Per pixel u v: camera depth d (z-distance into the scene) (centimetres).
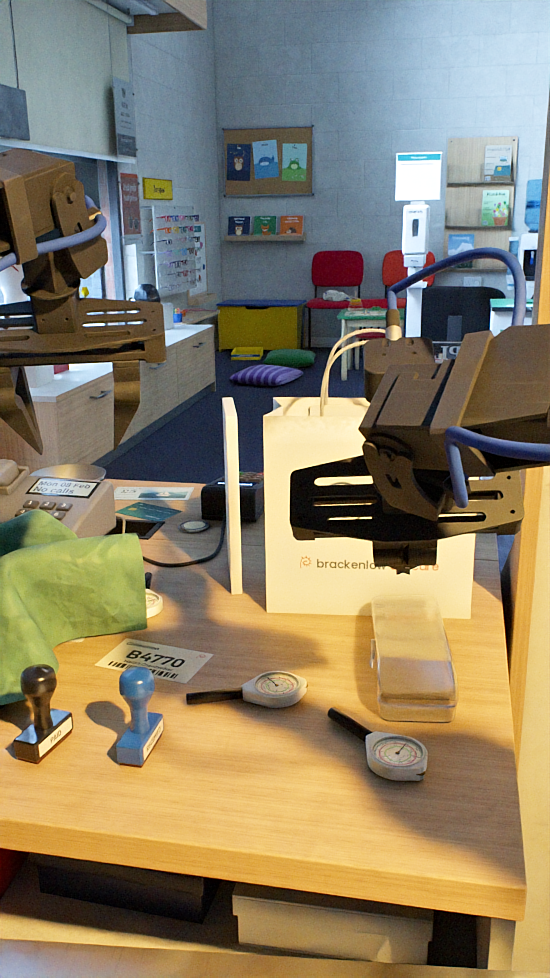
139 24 541.3
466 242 730.3
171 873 81.7
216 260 765.4
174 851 60.9
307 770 68.2
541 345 42.0
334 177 738.7
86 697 79.0
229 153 748.7
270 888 79.2
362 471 57.6
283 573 93.7
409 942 77.0
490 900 56.9
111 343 60.4
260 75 725.8
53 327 60.6
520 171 708.3
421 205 344.6
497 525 54.8
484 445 36.8
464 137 708.9
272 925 79.2
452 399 42.3
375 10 693.7
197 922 83.1
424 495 48.7
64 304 59.4
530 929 108.0
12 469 118.1
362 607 94.0
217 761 69.5
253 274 777.7
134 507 129.9
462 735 72.5
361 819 62.6
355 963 58.5
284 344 749.0
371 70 707.6
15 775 68.1
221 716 75.7
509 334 43.6
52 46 446.1
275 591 94.4
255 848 59.9
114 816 63.3
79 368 423.0
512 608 97.9
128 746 68.2
